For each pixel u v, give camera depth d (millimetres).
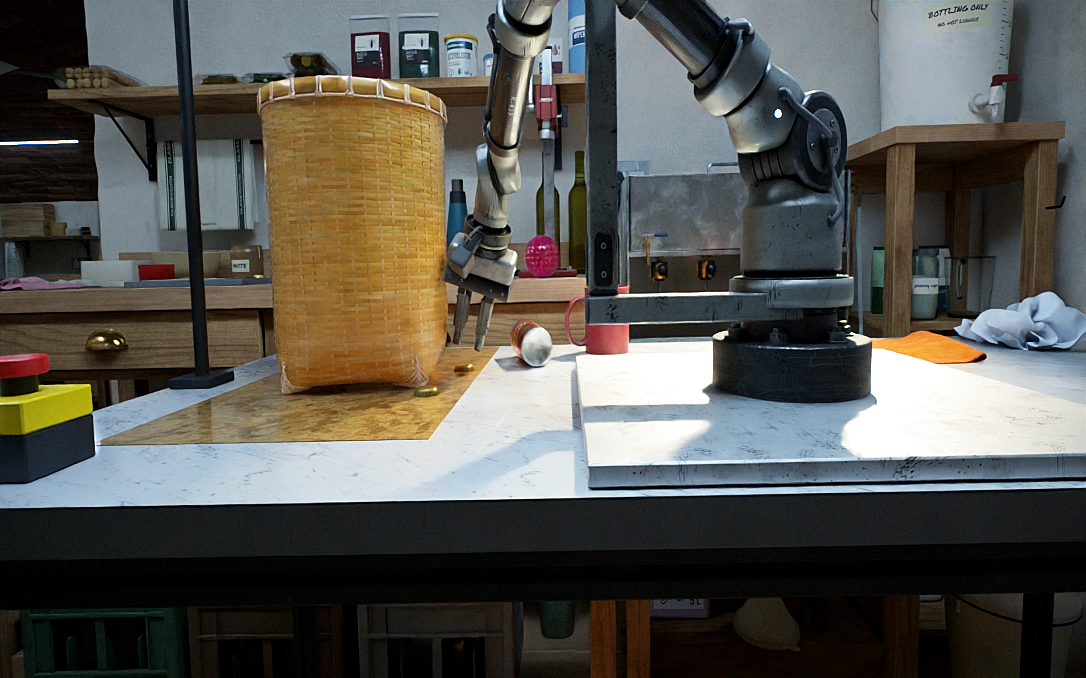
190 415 658
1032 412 520
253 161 1878
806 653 1499
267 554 411
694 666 1461
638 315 600
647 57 1893
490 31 628
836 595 419
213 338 1345
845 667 1444
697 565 427
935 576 417
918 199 1903
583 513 407
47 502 419
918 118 1563
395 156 743
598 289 603
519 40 599
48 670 1474
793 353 571
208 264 1791
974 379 661
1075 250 1552
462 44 1709
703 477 416
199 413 666
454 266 739
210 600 424
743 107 580
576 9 1693
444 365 947
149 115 1887
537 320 1324
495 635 1437
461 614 1442
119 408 705
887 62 1641
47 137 4361
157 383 2006
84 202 4948
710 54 559
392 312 752
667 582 420
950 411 530
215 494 427
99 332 1343
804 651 1507
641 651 1381
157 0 1914
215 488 439
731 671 1440
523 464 475
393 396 730
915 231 1909
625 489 418
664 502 405
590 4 583
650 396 617
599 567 428
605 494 410
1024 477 414
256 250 1790
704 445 450
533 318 1324
